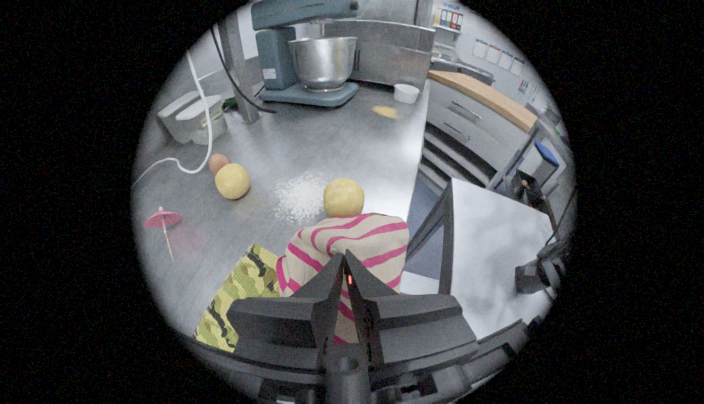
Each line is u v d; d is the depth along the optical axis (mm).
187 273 182
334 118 448
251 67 630
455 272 243
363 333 65
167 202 256
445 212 368
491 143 831
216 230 232
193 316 147
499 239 278
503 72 1943
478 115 802
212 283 182
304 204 270
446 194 387
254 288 182
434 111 1069
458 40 1935
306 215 259
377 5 603
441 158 1347
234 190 248
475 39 1774
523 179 1282
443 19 1601
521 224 300
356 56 566
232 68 304
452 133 1037
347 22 461
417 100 581
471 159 1134
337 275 87
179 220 235
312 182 300
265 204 267
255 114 438
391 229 205
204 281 181
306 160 336
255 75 677
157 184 287
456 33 1700
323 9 277
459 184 364
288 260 193
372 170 324
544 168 1250
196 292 169
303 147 362
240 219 248
